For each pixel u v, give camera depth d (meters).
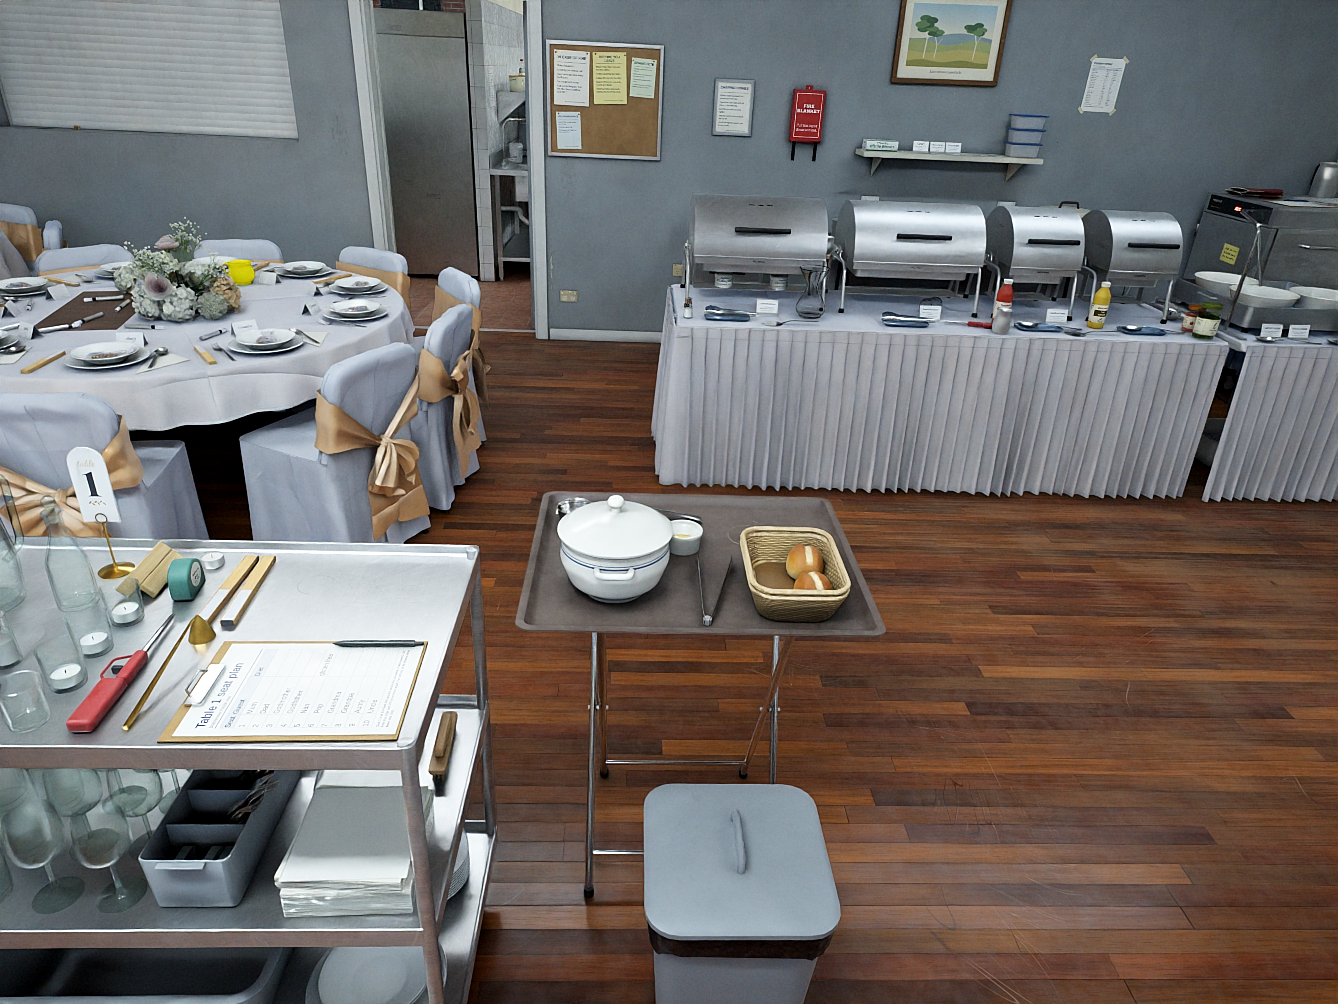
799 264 3.859
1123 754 2.502
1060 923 1.990
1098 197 5.664
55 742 1.167
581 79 5.238
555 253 5.704
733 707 2.609
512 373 5.274
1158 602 3.250
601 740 2.135
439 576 1.578
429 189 7.072
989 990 1.836
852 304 4.118
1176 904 2.051
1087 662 2.892
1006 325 3.727
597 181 5.513
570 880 2.034
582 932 1.915
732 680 2.724
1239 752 2.532
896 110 5.387
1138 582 3.375
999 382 3.805
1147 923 2.001
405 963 1.642
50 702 1.236
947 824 2.238
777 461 3.911
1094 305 3.870
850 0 5.111
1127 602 3.240
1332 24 5.259
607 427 4.563
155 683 1.254
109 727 1.197
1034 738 2.546
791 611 1.621
